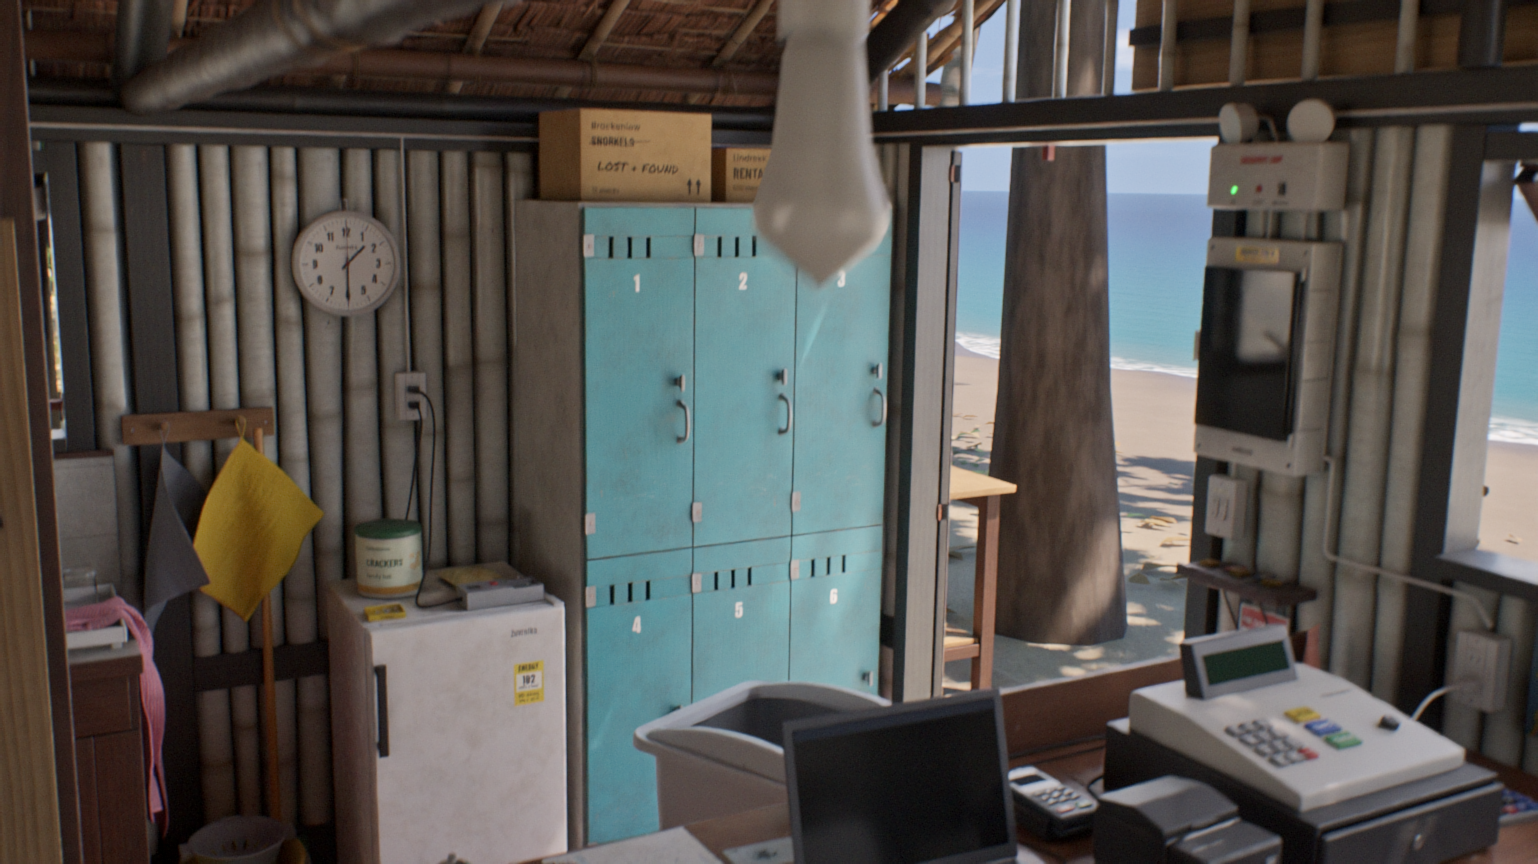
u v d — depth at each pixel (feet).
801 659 12.356
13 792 4.786
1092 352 18.984
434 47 11.926
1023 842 6.385
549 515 11.825
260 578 11.269
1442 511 7.765
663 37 12.502
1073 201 18.648
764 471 11.871
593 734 11.487
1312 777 6.105
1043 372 18.941
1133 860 5.869
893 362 12.494
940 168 11.960
